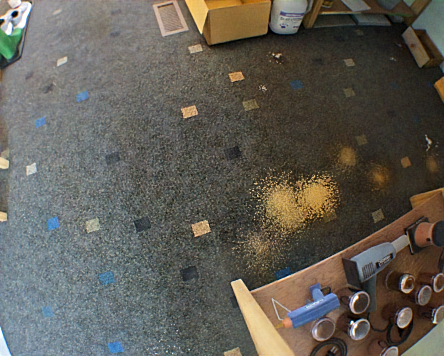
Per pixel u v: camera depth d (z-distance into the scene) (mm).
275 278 814
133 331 738
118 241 819
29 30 1069
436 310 521
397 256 652
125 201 856
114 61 1008
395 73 1089
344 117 989
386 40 1157
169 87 980
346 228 869
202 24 924
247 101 979
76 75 984
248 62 1032
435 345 501
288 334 587
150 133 925
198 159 908
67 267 779
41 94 954
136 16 1089
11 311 701
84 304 749
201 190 881
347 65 1069
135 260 806
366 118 996
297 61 1051
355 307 522
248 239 845
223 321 768
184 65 1012
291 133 954
